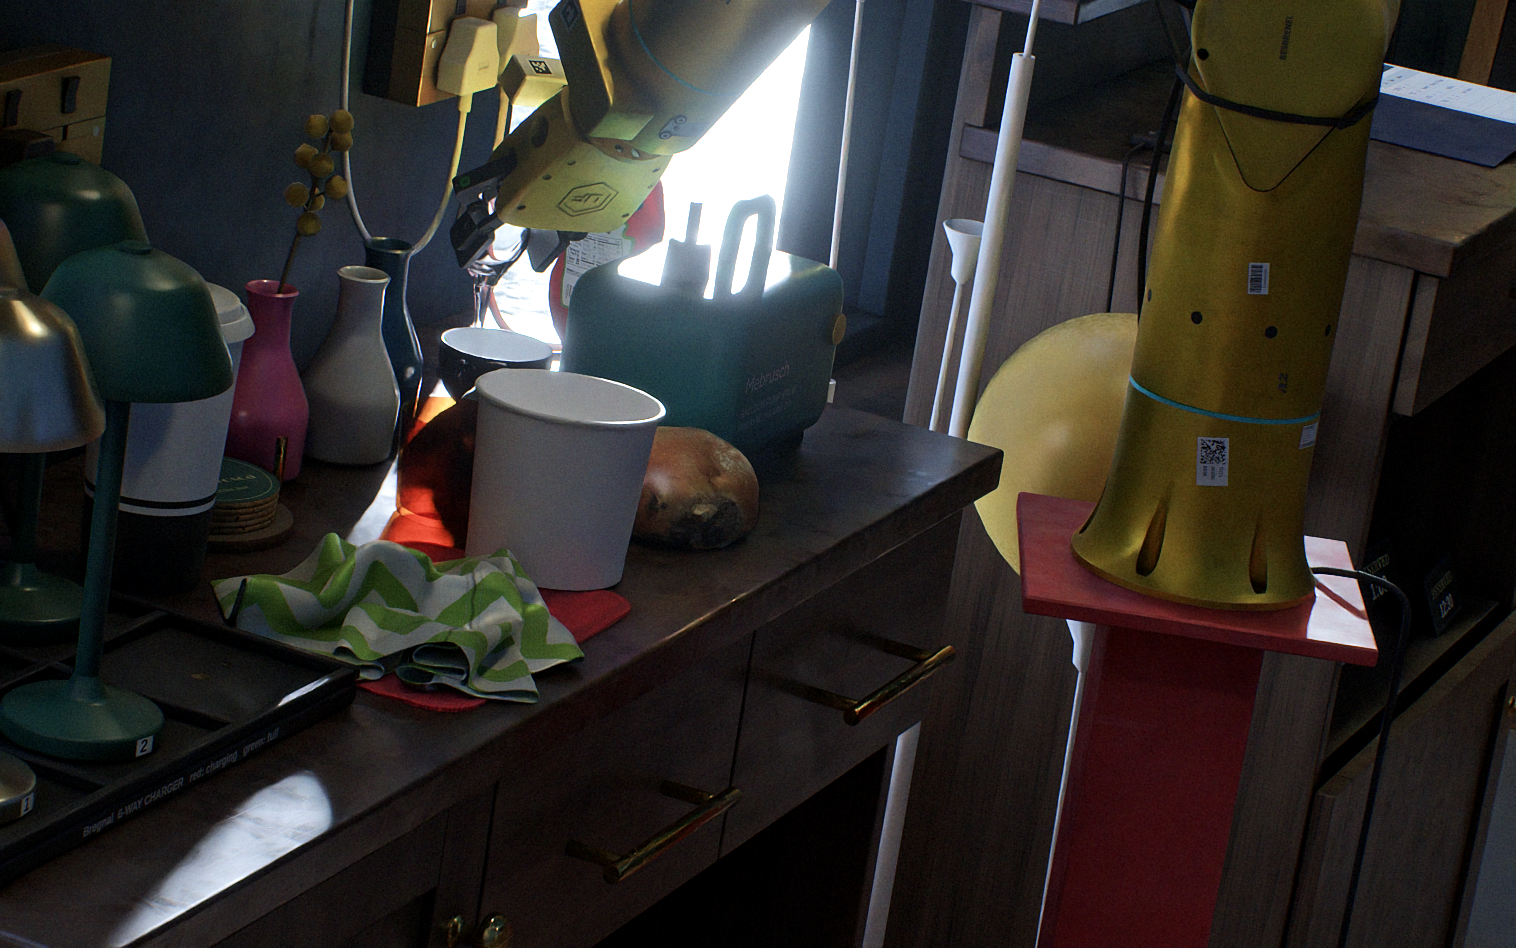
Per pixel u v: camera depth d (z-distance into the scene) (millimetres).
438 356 2961
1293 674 3672
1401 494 4278
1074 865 2874
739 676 2752
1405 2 5419
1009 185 3347
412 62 2954
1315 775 3686
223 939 2150
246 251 2884
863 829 3135
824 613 2865
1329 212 2746
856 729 2981
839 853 3147
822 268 2972
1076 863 2873
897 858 3510
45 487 2676
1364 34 2684
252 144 2854
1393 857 3994
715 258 2946
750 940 3191
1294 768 3689
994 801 3810
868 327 4279
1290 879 3711
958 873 3838
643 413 2677
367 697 2418
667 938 3220
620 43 2800
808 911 3167
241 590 2473
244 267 2887
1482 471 4240
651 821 2678
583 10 2809
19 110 2506
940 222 3722
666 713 2655
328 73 2924
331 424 2787
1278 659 3675
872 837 3135
